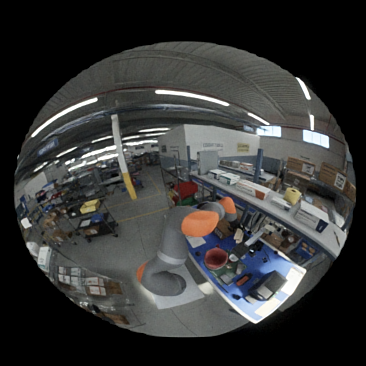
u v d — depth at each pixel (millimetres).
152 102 3186
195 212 383
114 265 1184
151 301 649
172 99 3127
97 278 510
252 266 573
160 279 304
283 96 1174
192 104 3923
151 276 311
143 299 662
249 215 1290
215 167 1152
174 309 540
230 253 762
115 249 1542
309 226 259
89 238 1519
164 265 318
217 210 482
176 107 2056
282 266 440
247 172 1238
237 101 2922
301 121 2037
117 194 4007
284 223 391
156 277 312
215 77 1389
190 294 420
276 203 487
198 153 987
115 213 2726
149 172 7024
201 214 374
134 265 1267
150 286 267
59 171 6463
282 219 390
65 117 1252
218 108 4292
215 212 438
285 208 430
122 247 1618
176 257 330
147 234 2005
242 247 436
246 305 221
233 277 523
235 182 830
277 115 3174
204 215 372
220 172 946
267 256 615
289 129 3044
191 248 880
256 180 981
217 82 1678
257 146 5330
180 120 4188
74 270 317
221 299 650
